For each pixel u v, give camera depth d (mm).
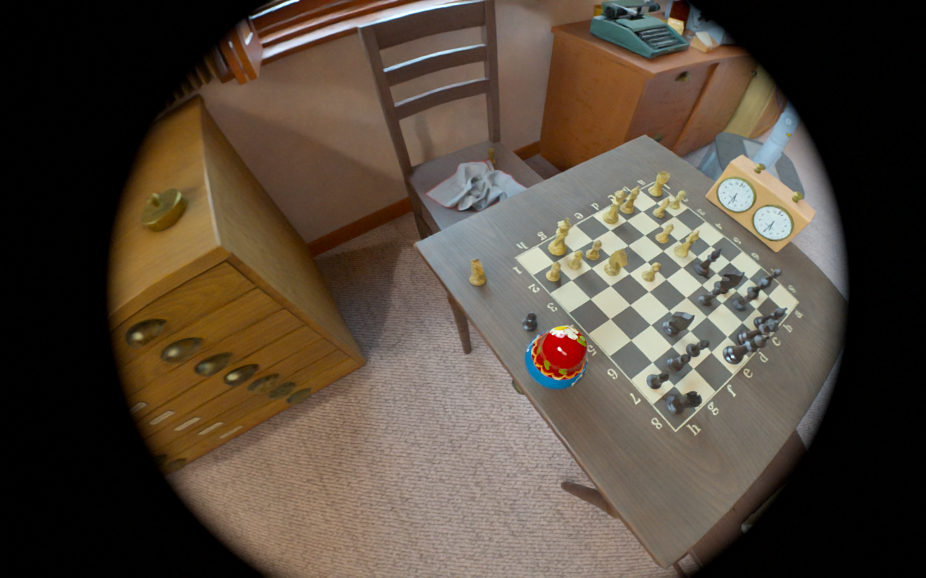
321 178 1250
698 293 567
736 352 480
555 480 1026
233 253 520
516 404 1159
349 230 1526
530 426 1119
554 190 709
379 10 939
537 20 1188
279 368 858
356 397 1187
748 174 572
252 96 880
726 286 550
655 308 555
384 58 1019
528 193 707
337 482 1036
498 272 603
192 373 666
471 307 568
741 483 403
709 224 650
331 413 1158
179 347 574
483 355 1256
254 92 874
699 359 504
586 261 610
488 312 562
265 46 838
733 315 541
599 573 871
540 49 1313
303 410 1164
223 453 1078
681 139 1571
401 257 1511
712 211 669
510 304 568
